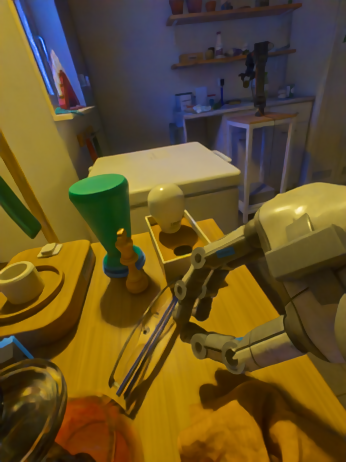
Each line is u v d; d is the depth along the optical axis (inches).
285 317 5.20
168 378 8.16
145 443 6.72
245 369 5.50
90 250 14.04
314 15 70.95
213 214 30.27
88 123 59.89
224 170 28.57
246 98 90.66
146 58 77.61
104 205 10.40
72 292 10.73
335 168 90.51
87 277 12.77
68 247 14.07
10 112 22.44
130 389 7.71
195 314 7.77
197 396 7.59
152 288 12.00
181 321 7.14
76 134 45.50
